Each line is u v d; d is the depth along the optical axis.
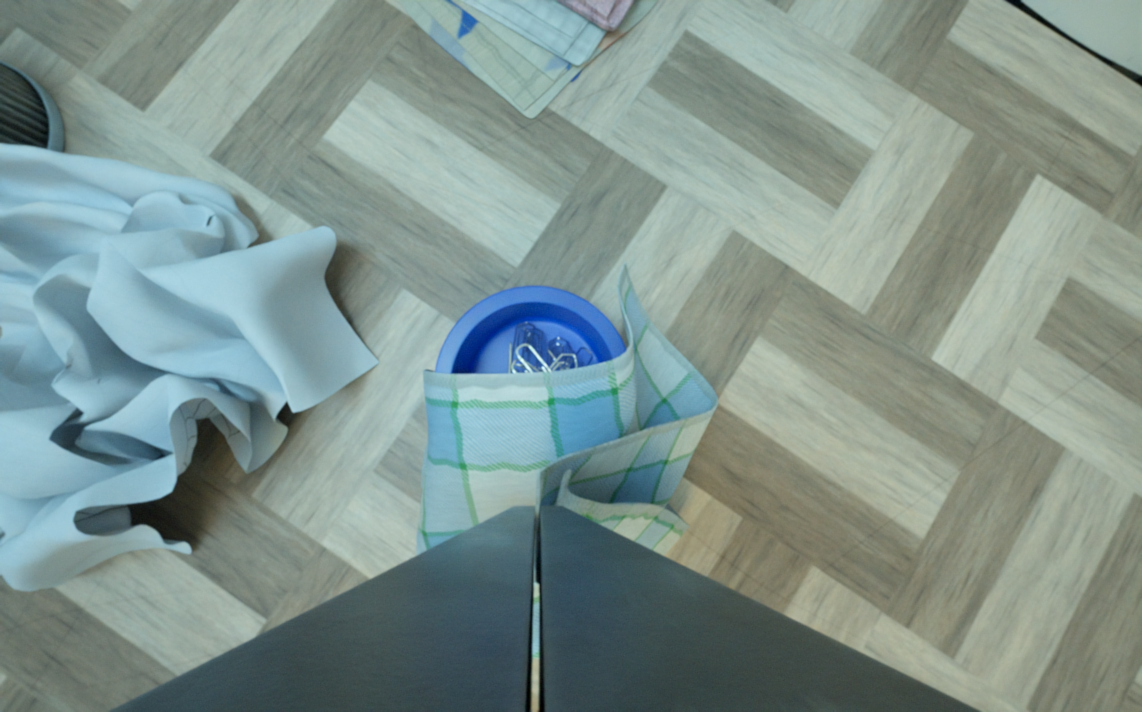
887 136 0.237
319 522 0.208
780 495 0.217
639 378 0.203
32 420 0.151
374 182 0.225
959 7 0.246
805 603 0.212
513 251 0.224
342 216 0.222
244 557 0.205
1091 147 0.241
